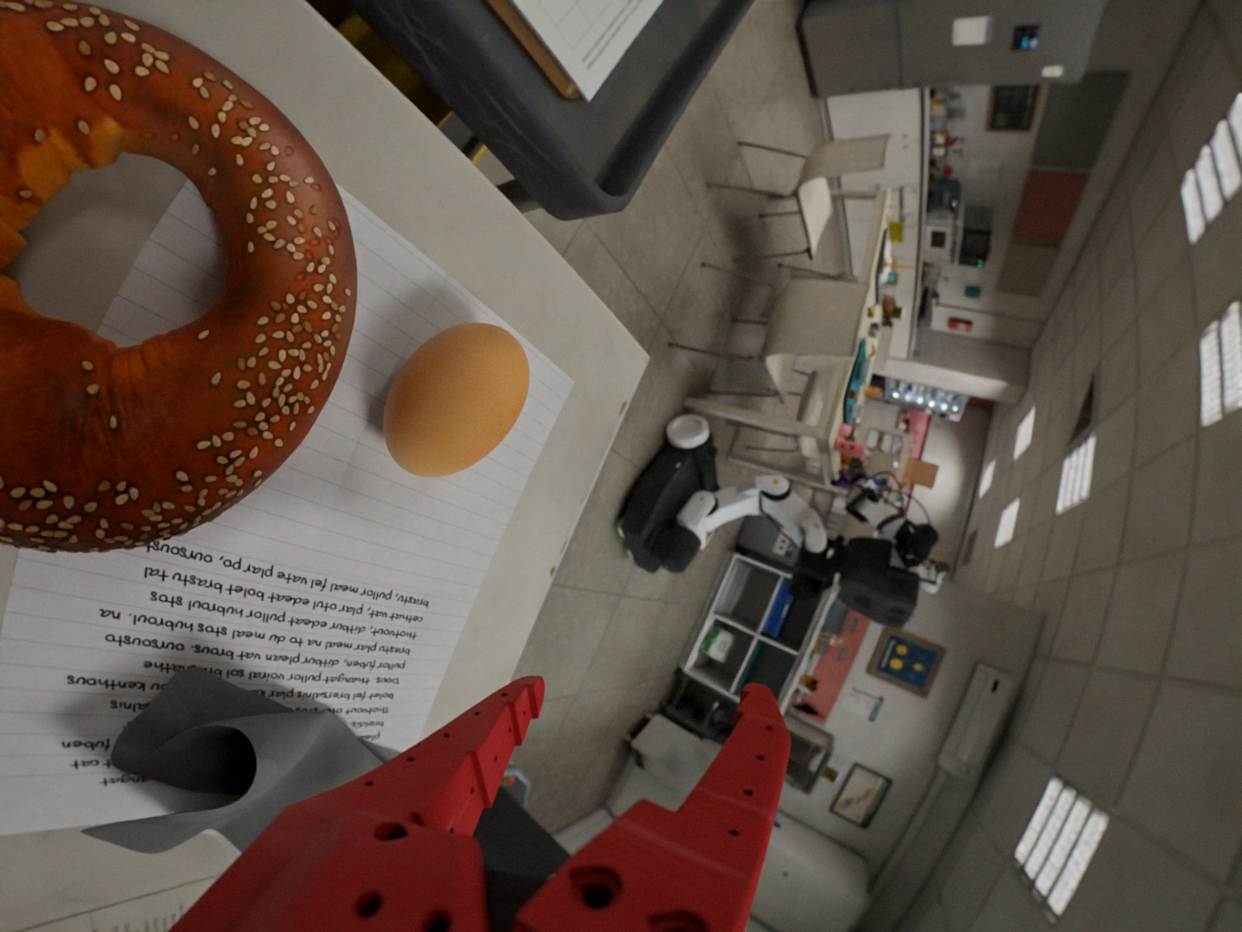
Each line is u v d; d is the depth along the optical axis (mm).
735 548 3347
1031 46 1285
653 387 1809
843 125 2512
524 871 985
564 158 171
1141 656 1110
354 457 131
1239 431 835
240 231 70
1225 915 405
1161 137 1302
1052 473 2747
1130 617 1268
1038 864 1166
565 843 2378
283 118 67
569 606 1786
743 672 2836
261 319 74
